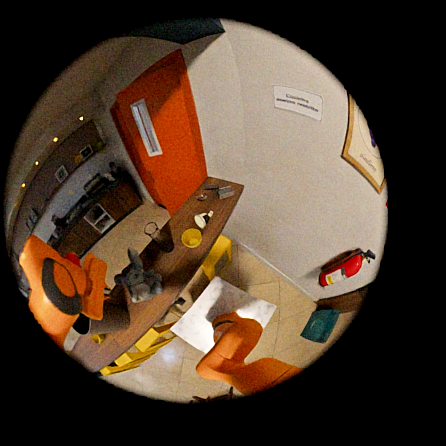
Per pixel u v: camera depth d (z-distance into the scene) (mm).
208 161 875
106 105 829
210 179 954
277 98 242
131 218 2360
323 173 283
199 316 430
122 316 298
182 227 684
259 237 1053
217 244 849
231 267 1355
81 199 1786
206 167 930
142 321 333
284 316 664
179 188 1309
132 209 2468
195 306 475
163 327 537
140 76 400
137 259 354
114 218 2176
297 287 821
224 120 544
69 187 1437
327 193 304
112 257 1743
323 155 238
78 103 463
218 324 305
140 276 358
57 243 1110
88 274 177
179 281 474
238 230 1318
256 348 468
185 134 800
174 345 693
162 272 516
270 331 592
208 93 435
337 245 294
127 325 292
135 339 248
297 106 196
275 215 733
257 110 373
